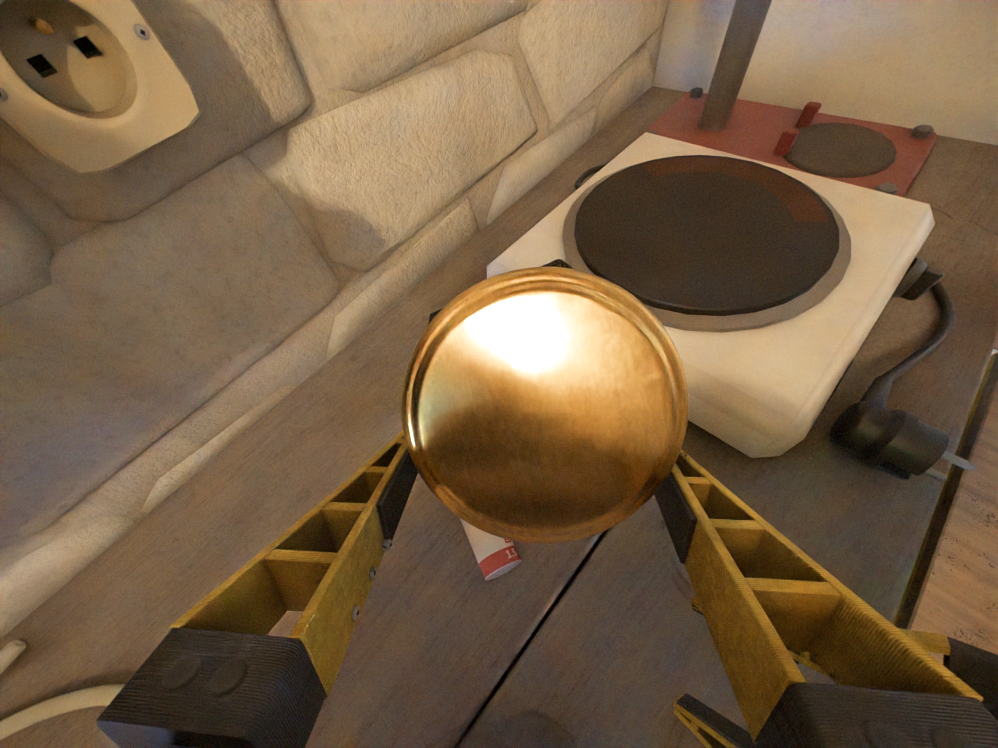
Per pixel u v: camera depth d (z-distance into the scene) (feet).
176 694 0.169
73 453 0.853
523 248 1.052
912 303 1.015
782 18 1.495
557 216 1.103
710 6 1.606
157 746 0.169
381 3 0.849
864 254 0.871
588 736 0.665
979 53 1.260
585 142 1.661
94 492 0.947
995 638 1.002
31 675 0.850
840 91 1.529
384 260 1.248
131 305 0.795
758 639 0.186
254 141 0.808
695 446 0.901
